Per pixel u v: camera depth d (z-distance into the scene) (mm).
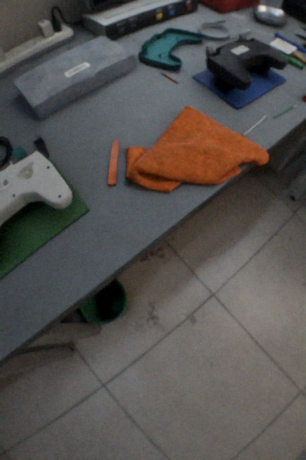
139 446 811
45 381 908
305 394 869
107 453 796
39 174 302
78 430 832
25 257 315
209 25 534
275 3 638
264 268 1091
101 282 309
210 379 917
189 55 485
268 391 886
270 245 1131
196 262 1107
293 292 1045
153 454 797
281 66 413
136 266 1102
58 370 929
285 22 578
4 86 464
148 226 336
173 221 338
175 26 541
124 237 330
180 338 985
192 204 347
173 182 355
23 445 789
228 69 383
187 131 392
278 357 940
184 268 1097
